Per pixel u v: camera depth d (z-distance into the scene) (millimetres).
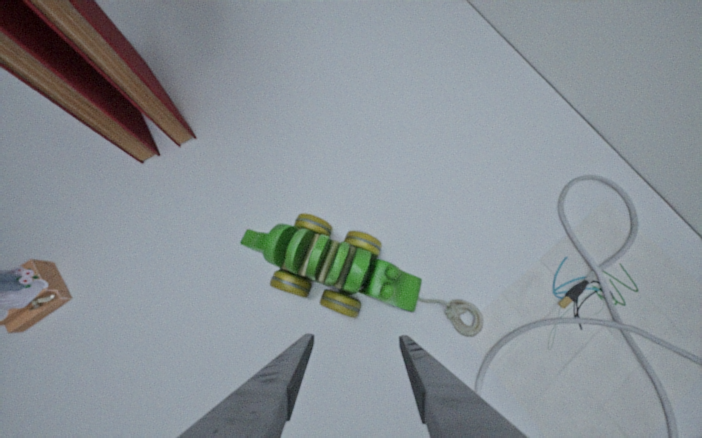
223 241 351
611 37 349
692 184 347
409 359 110
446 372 99
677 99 323
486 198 377
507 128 415
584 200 378
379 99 428
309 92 430
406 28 479
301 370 105
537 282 341
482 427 70
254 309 325
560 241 358
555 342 319
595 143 409
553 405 298
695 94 309
